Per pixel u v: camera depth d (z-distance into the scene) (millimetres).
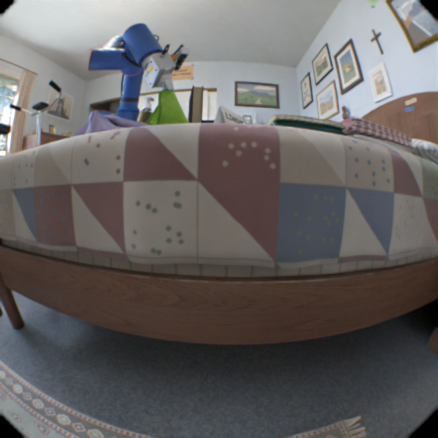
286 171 339
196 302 381
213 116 3151
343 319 379
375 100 1134
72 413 226
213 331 391
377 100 1108
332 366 455
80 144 358
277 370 486
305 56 2371
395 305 372
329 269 403
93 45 1916
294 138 339
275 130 347
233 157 346
